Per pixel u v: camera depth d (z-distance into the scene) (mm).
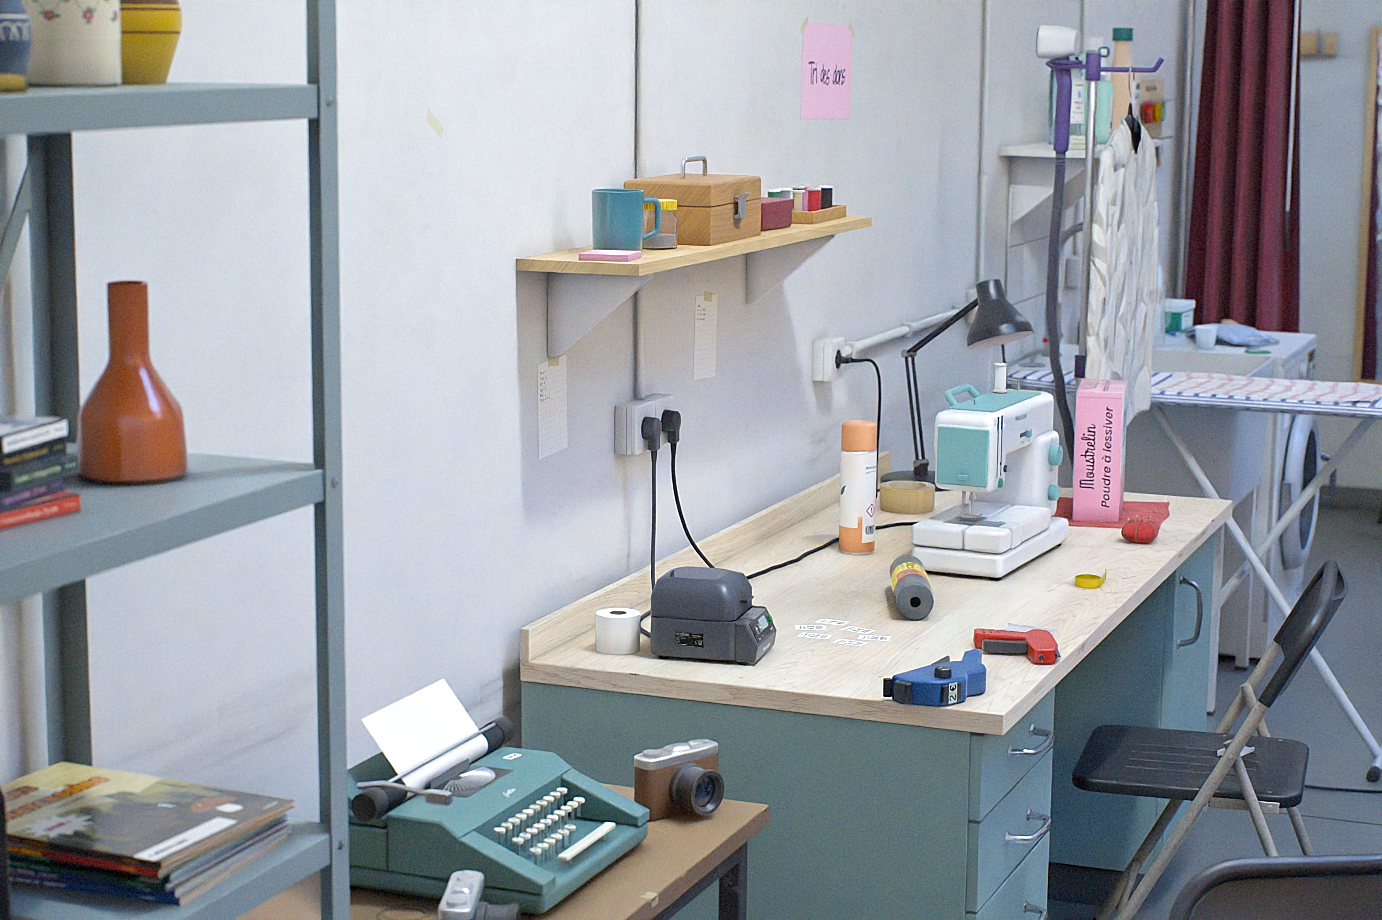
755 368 4742
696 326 4446
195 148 2940
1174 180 8304
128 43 2409
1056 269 5571
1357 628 7353
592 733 3778
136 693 2910
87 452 2424
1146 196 5598
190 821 2468
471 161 3598
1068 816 4972
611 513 4158
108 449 2413
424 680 3580
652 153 4207
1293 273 8214
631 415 4127
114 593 2854
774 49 4712
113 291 2421
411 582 3522
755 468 4781
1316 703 6518
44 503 2245
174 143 2899
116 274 2812
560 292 3855
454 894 2700
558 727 3798
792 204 4392
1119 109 6746
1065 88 5483
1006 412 4442
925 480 5255
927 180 5689
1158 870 4250
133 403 2416
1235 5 8140
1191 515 5001
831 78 5022
